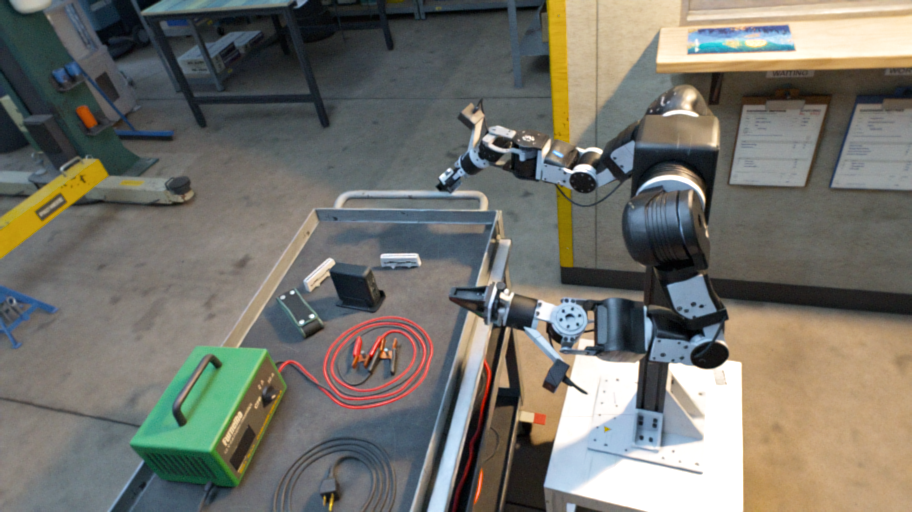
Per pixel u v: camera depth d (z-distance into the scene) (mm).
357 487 962
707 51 1529
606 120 1930
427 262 1373
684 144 864
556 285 2464
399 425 1041
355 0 5509
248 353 1057
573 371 1533
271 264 2861
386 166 3418
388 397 1091
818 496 1669
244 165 3679
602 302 940
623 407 1419
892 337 2034
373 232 1494
